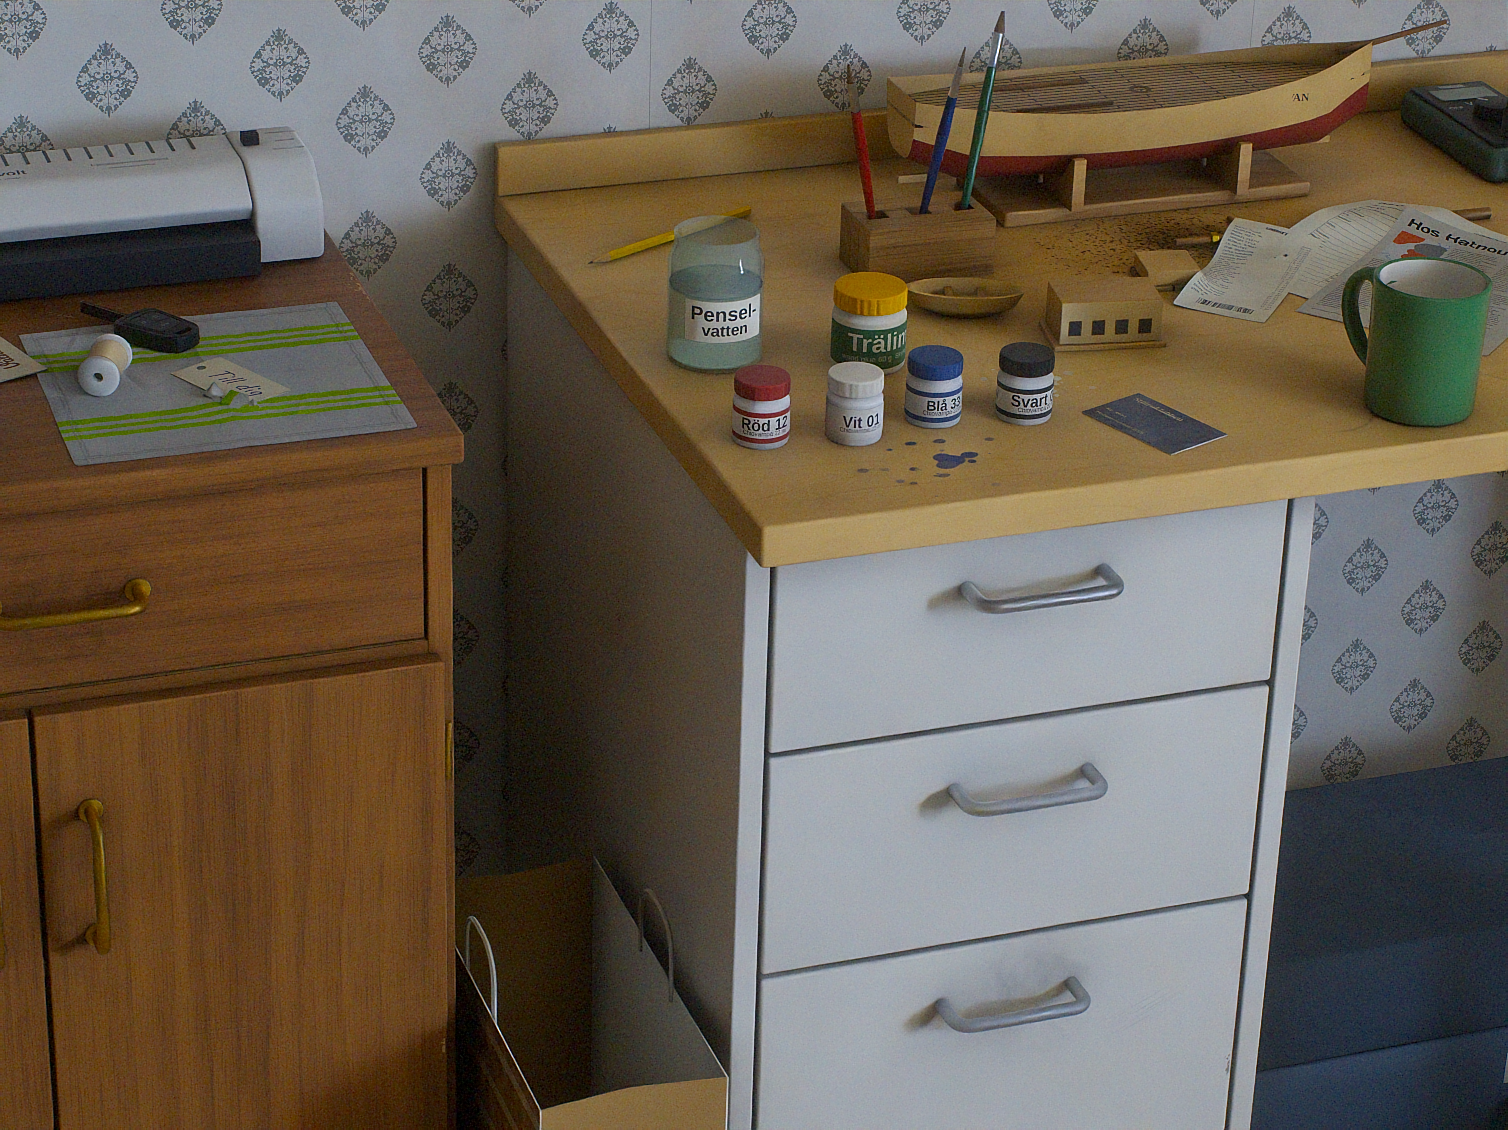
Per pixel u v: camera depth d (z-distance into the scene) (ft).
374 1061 8.685
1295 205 9.658
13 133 9.115
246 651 8.180
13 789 8.067
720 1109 8.512
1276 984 9.787
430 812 8.445
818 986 8.599
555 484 9.418
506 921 9.297
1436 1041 10.069
